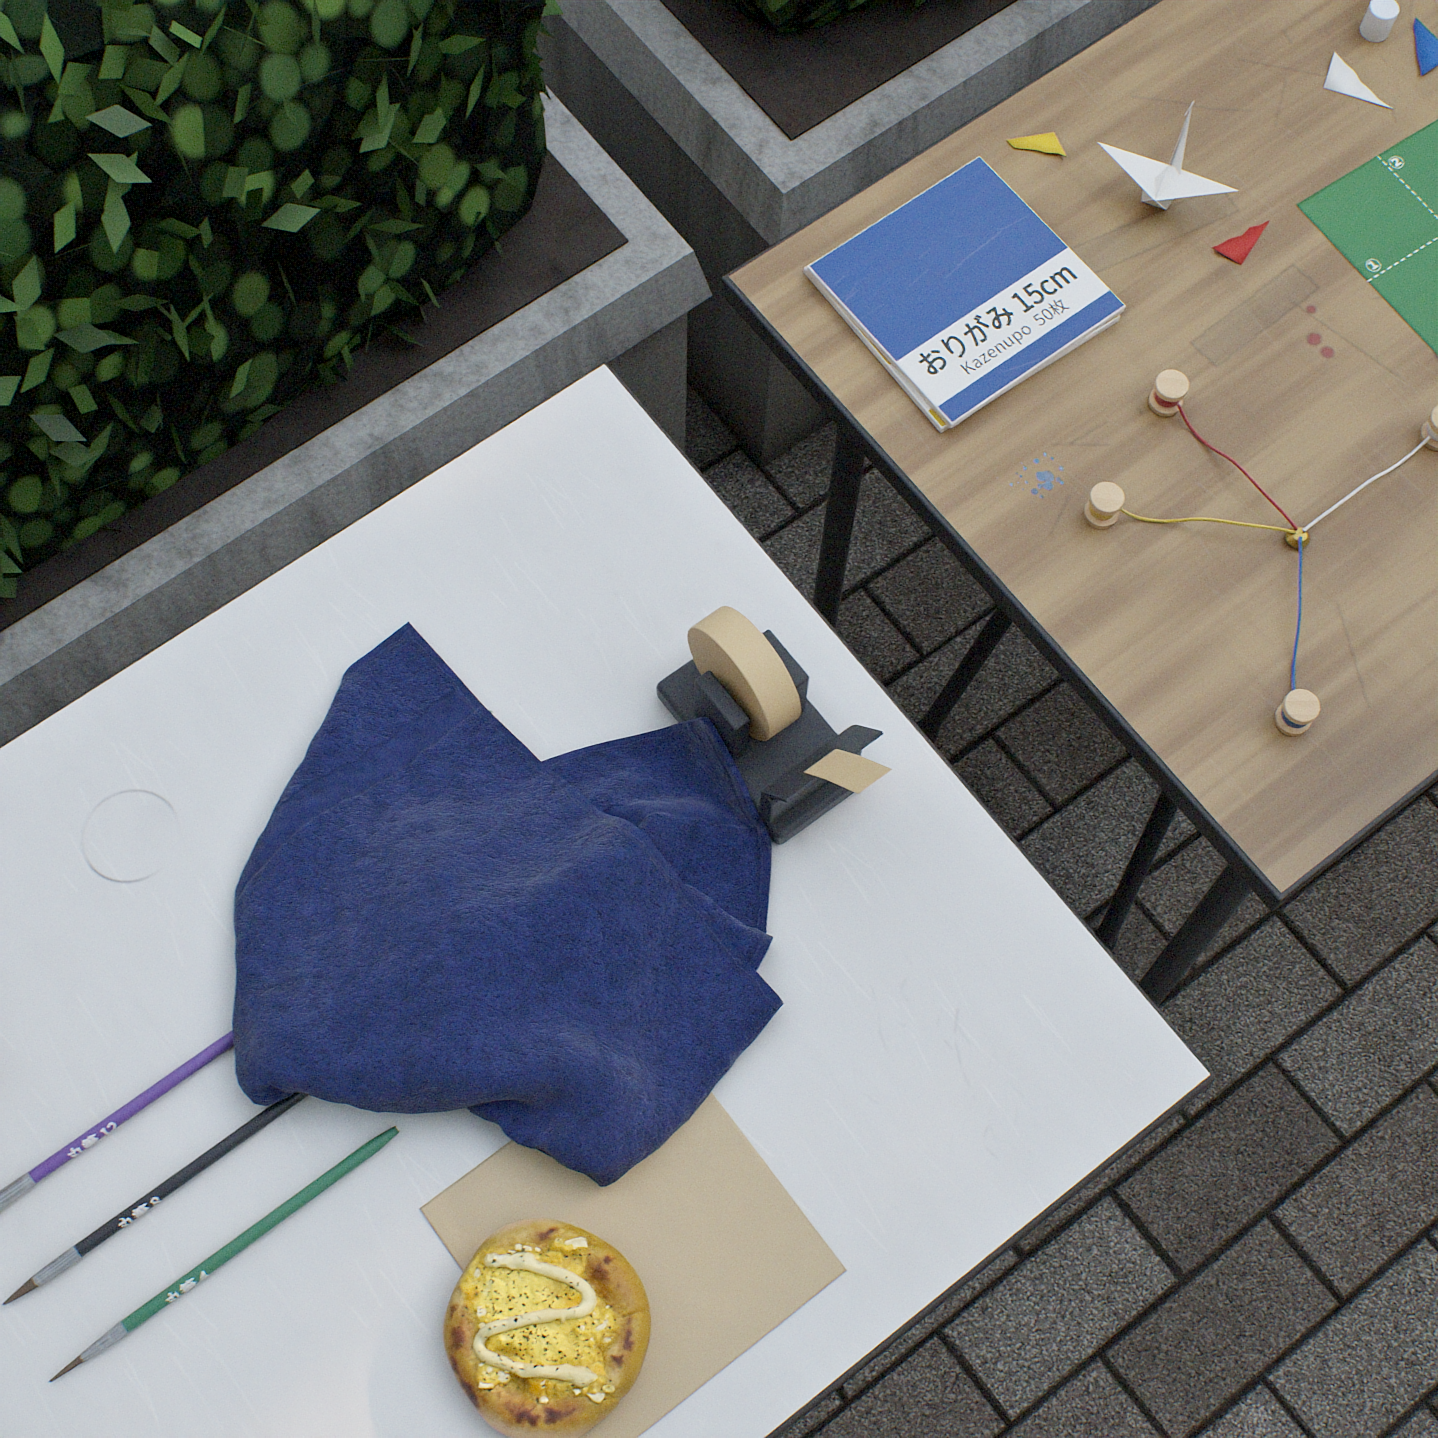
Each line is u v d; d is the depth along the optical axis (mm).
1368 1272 1847
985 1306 1831
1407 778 1276
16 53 1280
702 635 1211
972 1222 1168
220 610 1310
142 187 1337
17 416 1410
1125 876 1836
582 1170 1150
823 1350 1140
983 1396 1804
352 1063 1151
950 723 2048
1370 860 1998
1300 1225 1862
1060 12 1812
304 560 1325
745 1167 1177
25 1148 1177
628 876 1191
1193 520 1334
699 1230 1163
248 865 1229
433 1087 1148
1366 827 1265
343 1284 1150
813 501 2145
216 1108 1187
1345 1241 1857
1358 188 1448
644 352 1798
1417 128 1470
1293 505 1350
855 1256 1160
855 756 1178
